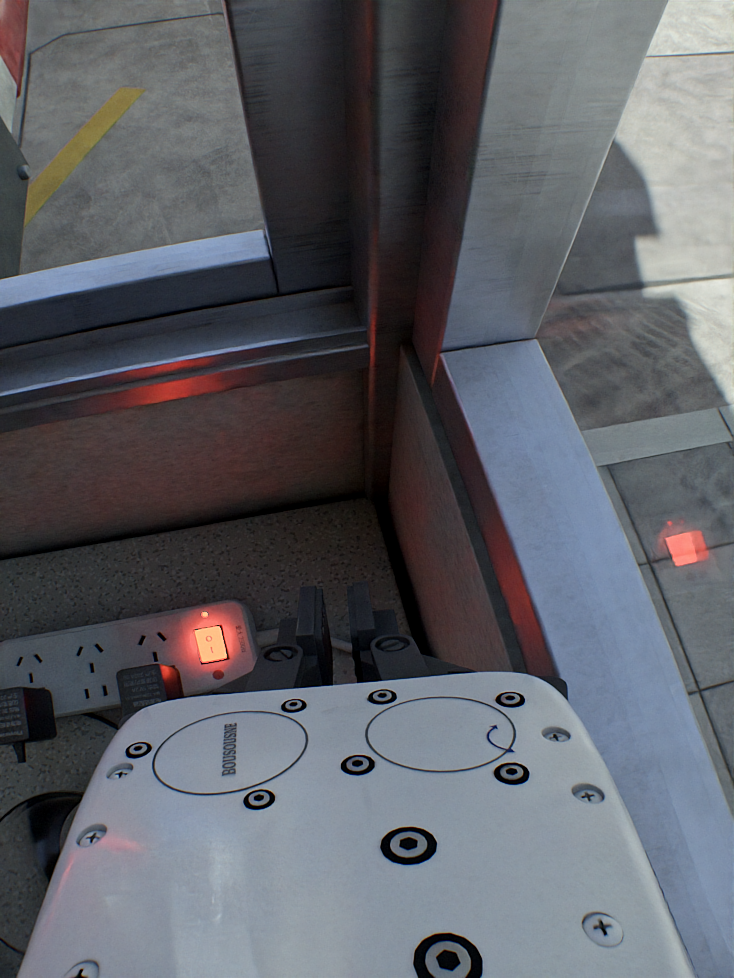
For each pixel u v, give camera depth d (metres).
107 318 0.280
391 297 0.254
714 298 1.549
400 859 0.085
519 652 0.229
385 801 0.099
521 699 0.129
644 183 1.747
